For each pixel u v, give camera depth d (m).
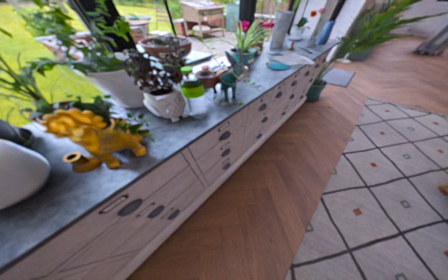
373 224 1.032
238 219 1.043
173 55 0.408
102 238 0.469
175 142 0.455
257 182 1.240
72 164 0.394
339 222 1.037
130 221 0.535
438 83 2.596
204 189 1.023
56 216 0.307
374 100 2.161
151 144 0.447
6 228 0.291
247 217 1.053
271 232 0.992
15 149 0.294
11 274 0.305
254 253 0.913
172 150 0.433
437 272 0.863
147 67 0.444
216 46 3.889
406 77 2.747
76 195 0.338
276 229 1.005
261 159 1.404
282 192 1.184
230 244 0.942
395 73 2.866
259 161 1.388
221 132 0.661
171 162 0.502
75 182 0.359
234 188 1.201
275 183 1.237
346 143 1.566
